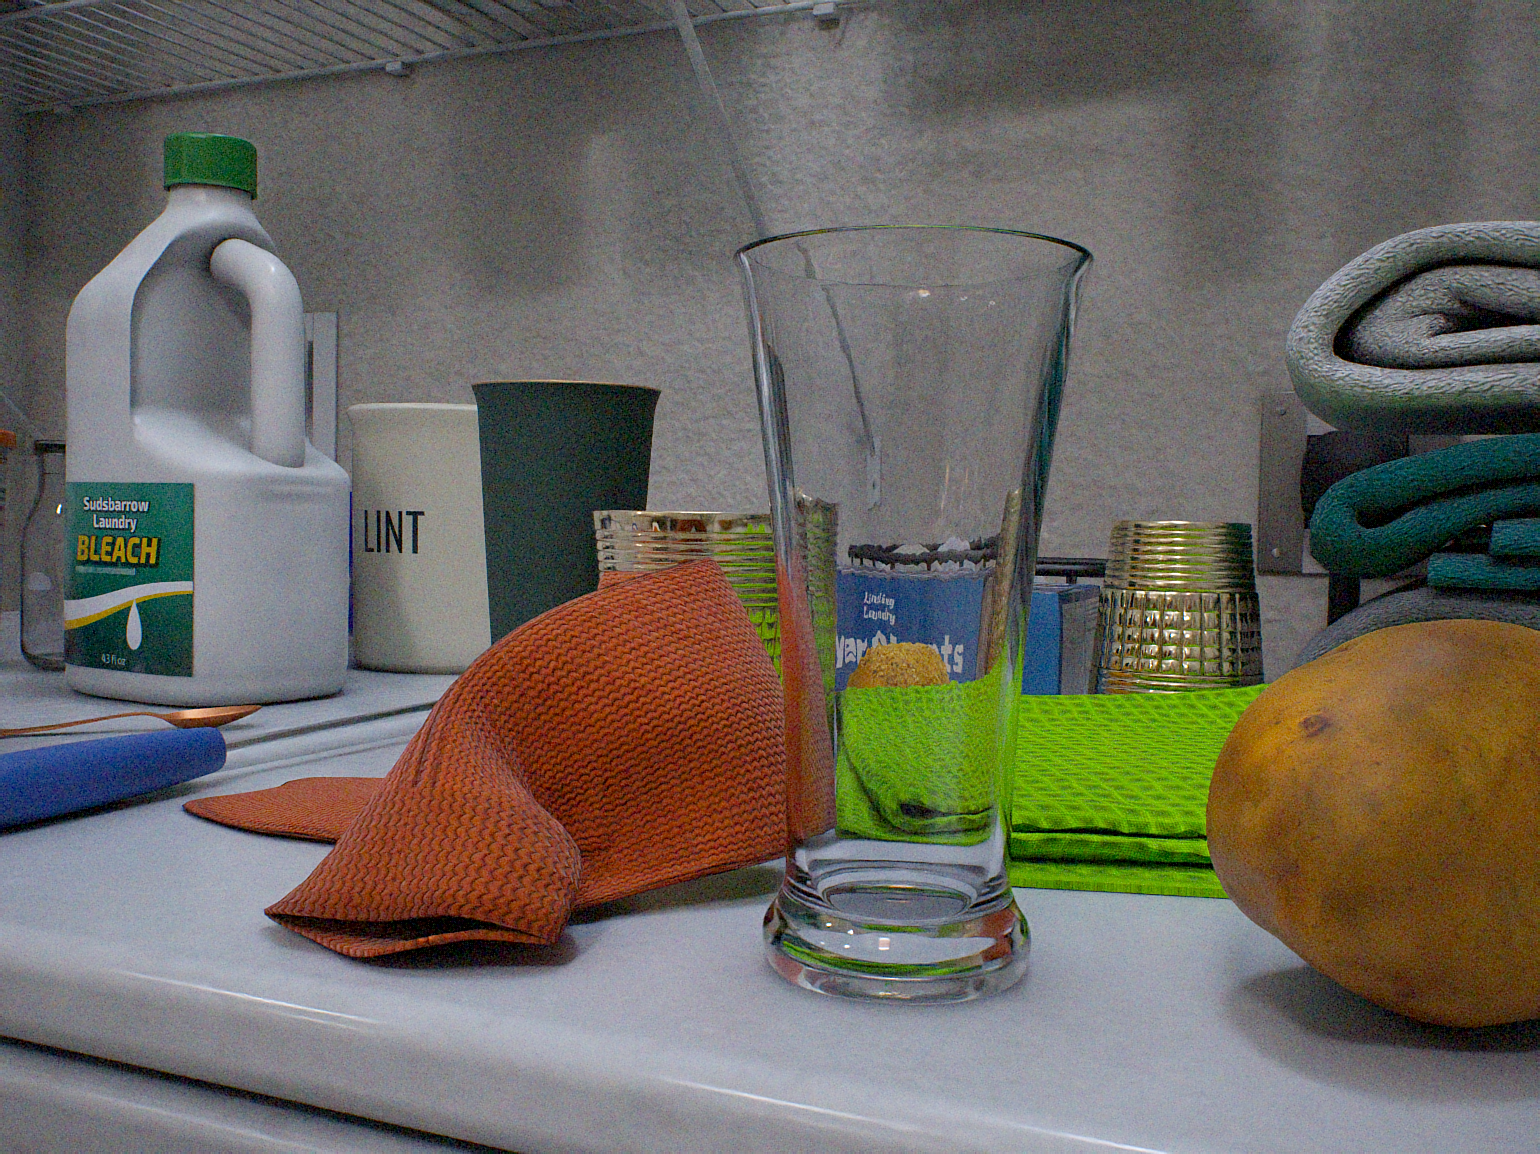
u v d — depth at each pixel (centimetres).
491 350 120.4
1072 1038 25.8
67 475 69.5
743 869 37.6
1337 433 89.9
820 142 108.0
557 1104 25.2
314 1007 27.5
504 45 117.9
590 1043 25.3
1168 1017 27.0
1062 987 28.6
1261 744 26.0
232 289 69.0
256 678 66.0
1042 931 32.4
